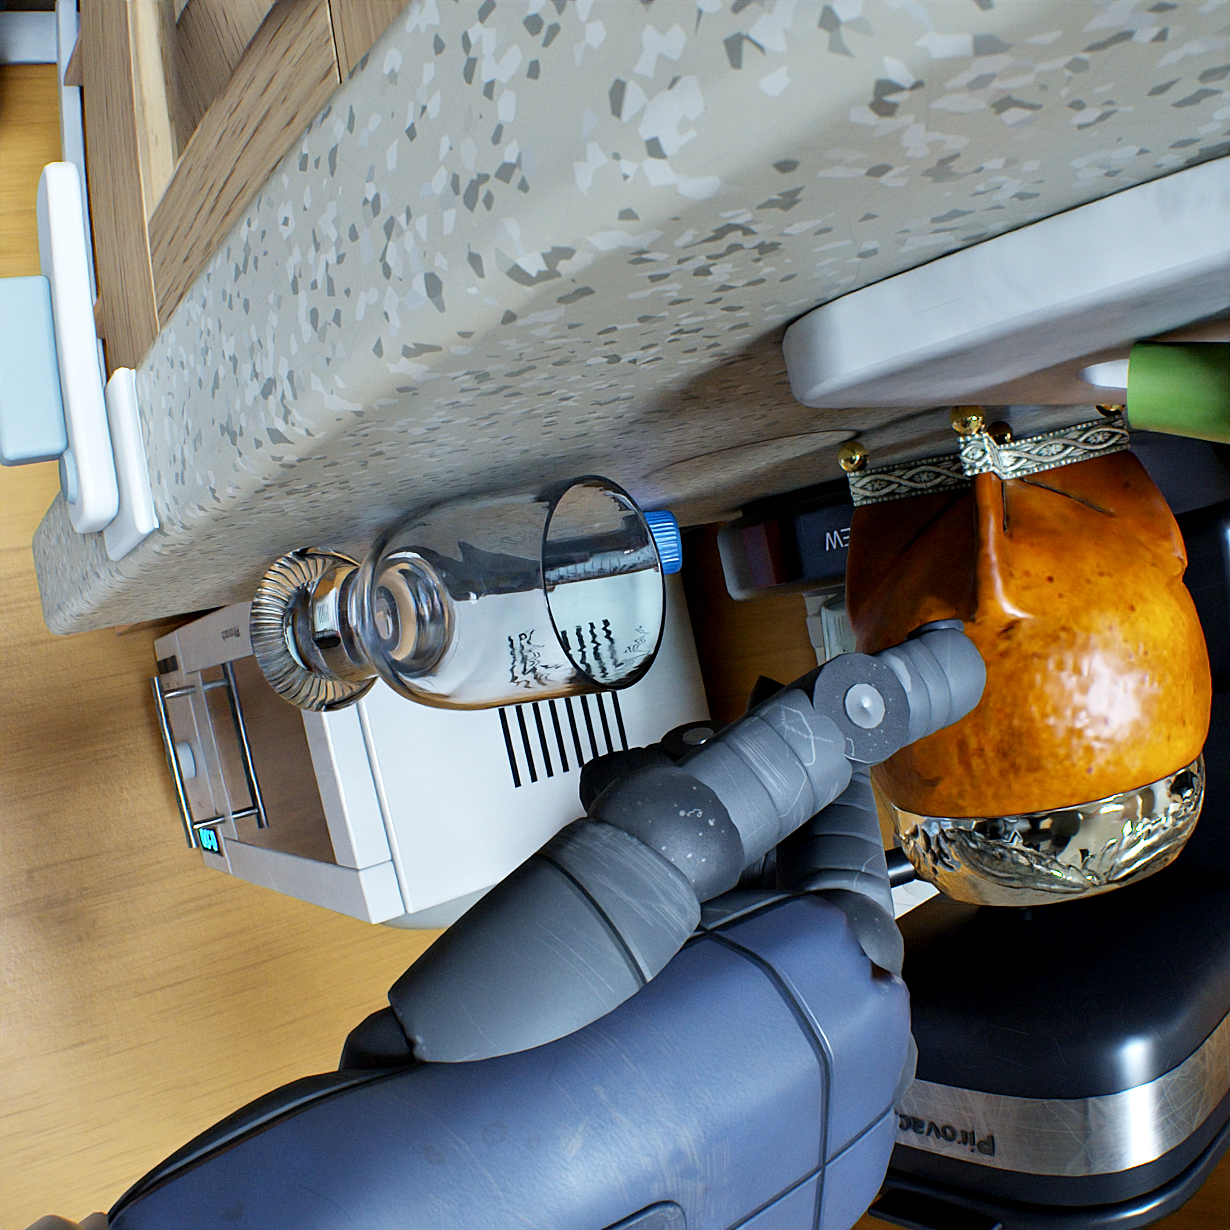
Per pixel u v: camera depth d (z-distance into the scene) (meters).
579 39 0.075
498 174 0.086
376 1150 0.101
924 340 0.105
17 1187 1.013
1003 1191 0.367
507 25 0.081
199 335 0.152
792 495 0.434
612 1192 0.107
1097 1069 0.340
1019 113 0.066
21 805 1.090
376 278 0.105
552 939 0.121
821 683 0.151
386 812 0.780
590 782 0.192
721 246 0.088
